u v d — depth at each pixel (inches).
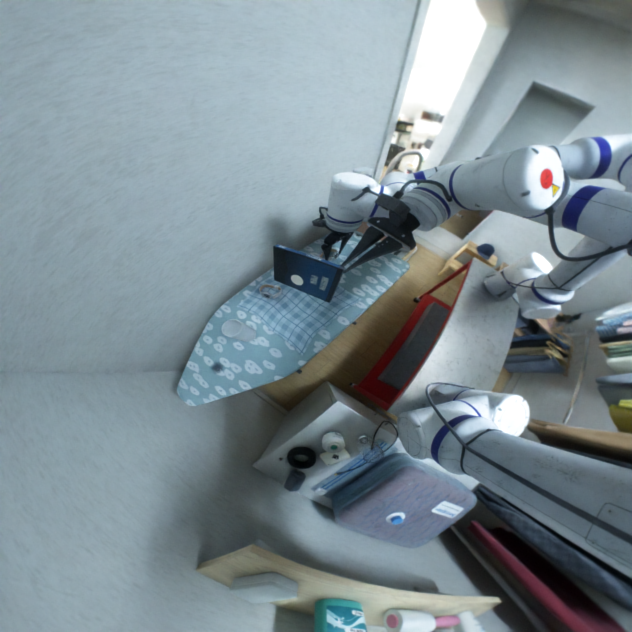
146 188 7.00
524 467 4.00
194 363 20.49
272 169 12.14
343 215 14.04
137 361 18.95
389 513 11.24
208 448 17.13
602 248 5.78
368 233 12.02
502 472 4.69
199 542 4.93
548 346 33.71
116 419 11.32
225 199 12.32
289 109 6.63
